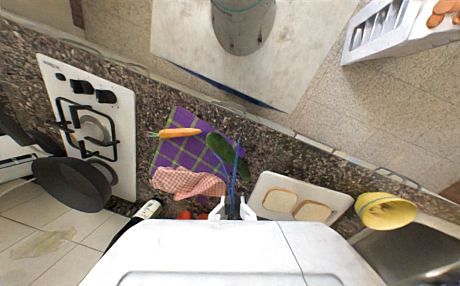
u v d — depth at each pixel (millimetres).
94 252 368
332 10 234
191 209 462
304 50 265
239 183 376
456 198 1115
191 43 287
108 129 348
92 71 291
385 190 319
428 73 860
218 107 287
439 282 458
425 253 440
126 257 76
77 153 407
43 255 330
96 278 65
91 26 1016
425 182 1195
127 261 74
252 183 369
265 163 334
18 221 366
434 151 1067
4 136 350
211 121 303
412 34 530
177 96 289
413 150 1087
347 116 1043
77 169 313
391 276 486
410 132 1030
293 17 246
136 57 1070
